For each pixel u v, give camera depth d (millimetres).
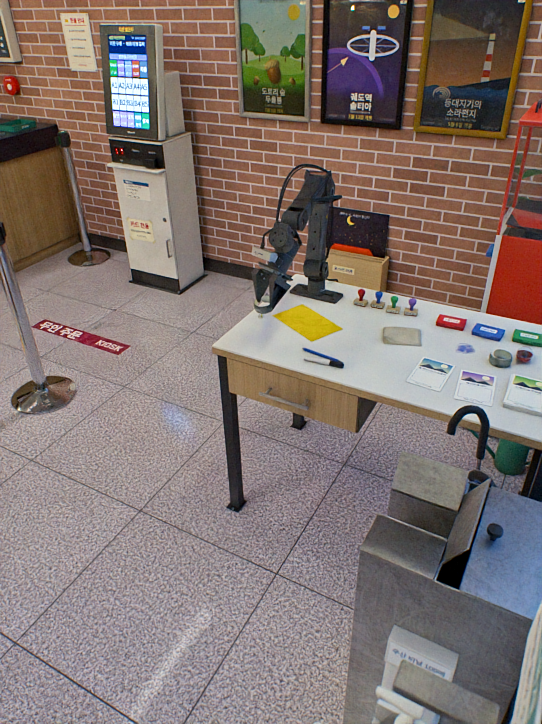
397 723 703
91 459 2488
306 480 2351
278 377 1759
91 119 3918
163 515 2216
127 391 2898
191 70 3365
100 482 2372
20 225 4057
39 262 4288
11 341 3338
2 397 2883
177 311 3591
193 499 2280
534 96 2593
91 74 3730
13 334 3405
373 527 1041
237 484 2162
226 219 3782
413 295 3389
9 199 3927
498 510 1064
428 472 1099
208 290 3825
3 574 2011
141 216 3619
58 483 2373
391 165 3068
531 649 597
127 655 1757
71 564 2039
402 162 3031
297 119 3176
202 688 1669
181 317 3525
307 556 2041
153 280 3857
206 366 3068
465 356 1739
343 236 3403
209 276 4007
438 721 1082
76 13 3549
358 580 1049
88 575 1999
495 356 1731
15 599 1928
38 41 3807
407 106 2879
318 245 1965
